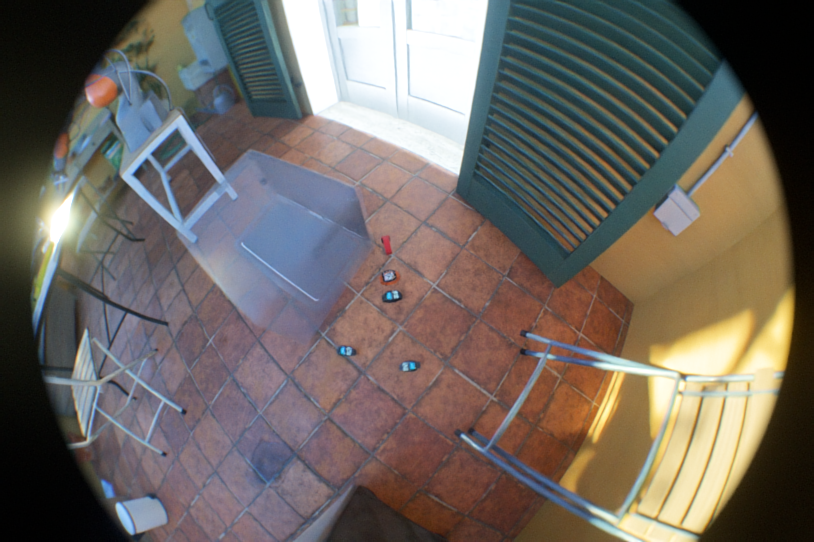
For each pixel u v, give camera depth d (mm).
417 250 988
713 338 331
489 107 637
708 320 378
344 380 795
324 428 726
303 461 673
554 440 689
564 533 393
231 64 1020
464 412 750
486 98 615
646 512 185
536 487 399
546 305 892
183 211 1145
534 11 300
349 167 1189
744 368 178
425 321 876
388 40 881
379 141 1274
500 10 350
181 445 628
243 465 640
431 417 746
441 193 1107
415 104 1190
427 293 919
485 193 936
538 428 714
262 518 551
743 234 272
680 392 295
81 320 802
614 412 622
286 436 705
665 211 482
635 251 717
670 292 637
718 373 264
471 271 951
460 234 1018
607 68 293
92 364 323
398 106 1270
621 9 159
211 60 1033
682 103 197
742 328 226
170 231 1085
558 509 505
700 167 323
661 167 324
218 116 1672
